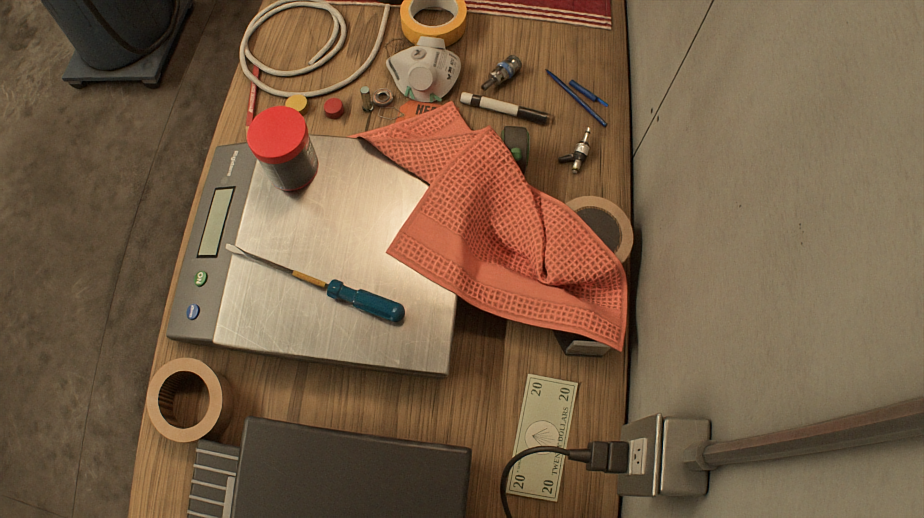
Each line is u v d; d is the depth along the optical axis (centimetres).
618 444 55.6
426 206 79.1
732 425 46.3
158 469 73.5
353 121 92.2
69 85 201.1
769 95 45.1
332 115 91.4
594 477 74.7
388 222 78.8
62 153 190.2
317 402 77.5
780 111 43.1
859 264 31.2
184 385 77.7
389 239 78.0
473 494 73.8
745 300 47.3
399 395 78.1
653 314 73.2
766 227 44.7
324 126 91.8
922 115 25.5
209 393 77.4
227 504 60.8
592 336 75.0
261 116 73.1
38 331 167.4
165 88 199.3
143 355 166.2
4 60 207.1
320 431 60.0
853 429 26.6
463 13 95.0
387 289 75.7
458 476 58.6
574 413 77.6
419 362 72.6
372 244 77.7
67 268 175.1
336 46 96.2
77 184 185.8
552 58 97.1
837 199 34.3
